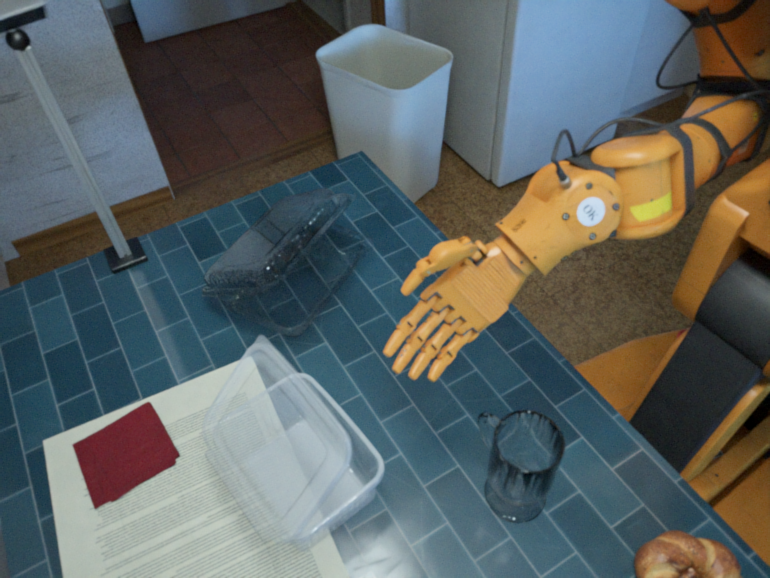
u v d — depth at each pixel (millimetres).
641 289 1941
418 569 723
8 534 768
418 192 2210
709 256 811
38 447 846
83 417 874
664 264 2007
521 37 1819
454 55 2127
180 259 1074
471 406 862
